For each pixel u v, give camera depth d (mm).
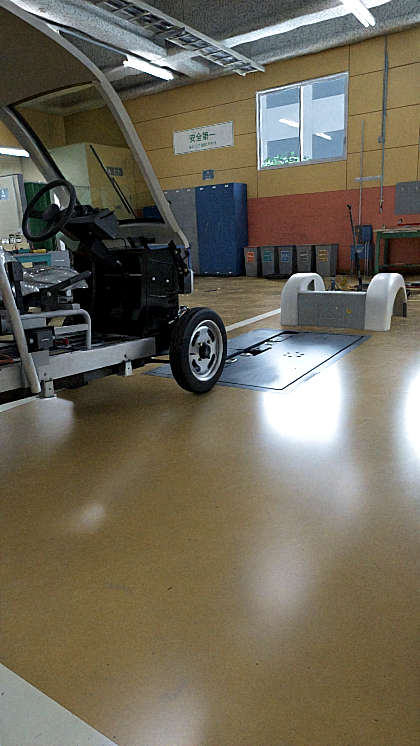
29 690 955
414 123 7927
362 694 915
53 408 2578
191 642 1051
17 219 8712
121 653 1032
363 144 8419
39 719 896
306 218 9289
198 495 1644
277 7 7242
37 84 2152
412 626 1064
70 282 2069
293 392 2643
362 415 2272
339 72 8335
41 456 2005
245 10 7501
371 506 1529
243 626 1087
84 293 2813
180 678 967
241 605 1149
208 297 6841
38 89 2183
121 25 7516
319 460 1850
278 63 8835
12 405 2654
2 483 1794
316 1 6832
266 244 9869
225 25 7729
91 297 2861
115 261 2581
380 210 8491
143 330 2522
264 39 8739
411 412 2279
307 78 8634
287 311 4500
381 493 1600
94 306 2888
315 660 992
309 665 981
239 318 5027
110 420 2367
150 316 2557
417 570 1236
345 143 8592
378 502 1549
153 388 2835
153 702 920
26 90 2207
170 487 1706
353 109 8362
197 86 9797
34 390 1902
